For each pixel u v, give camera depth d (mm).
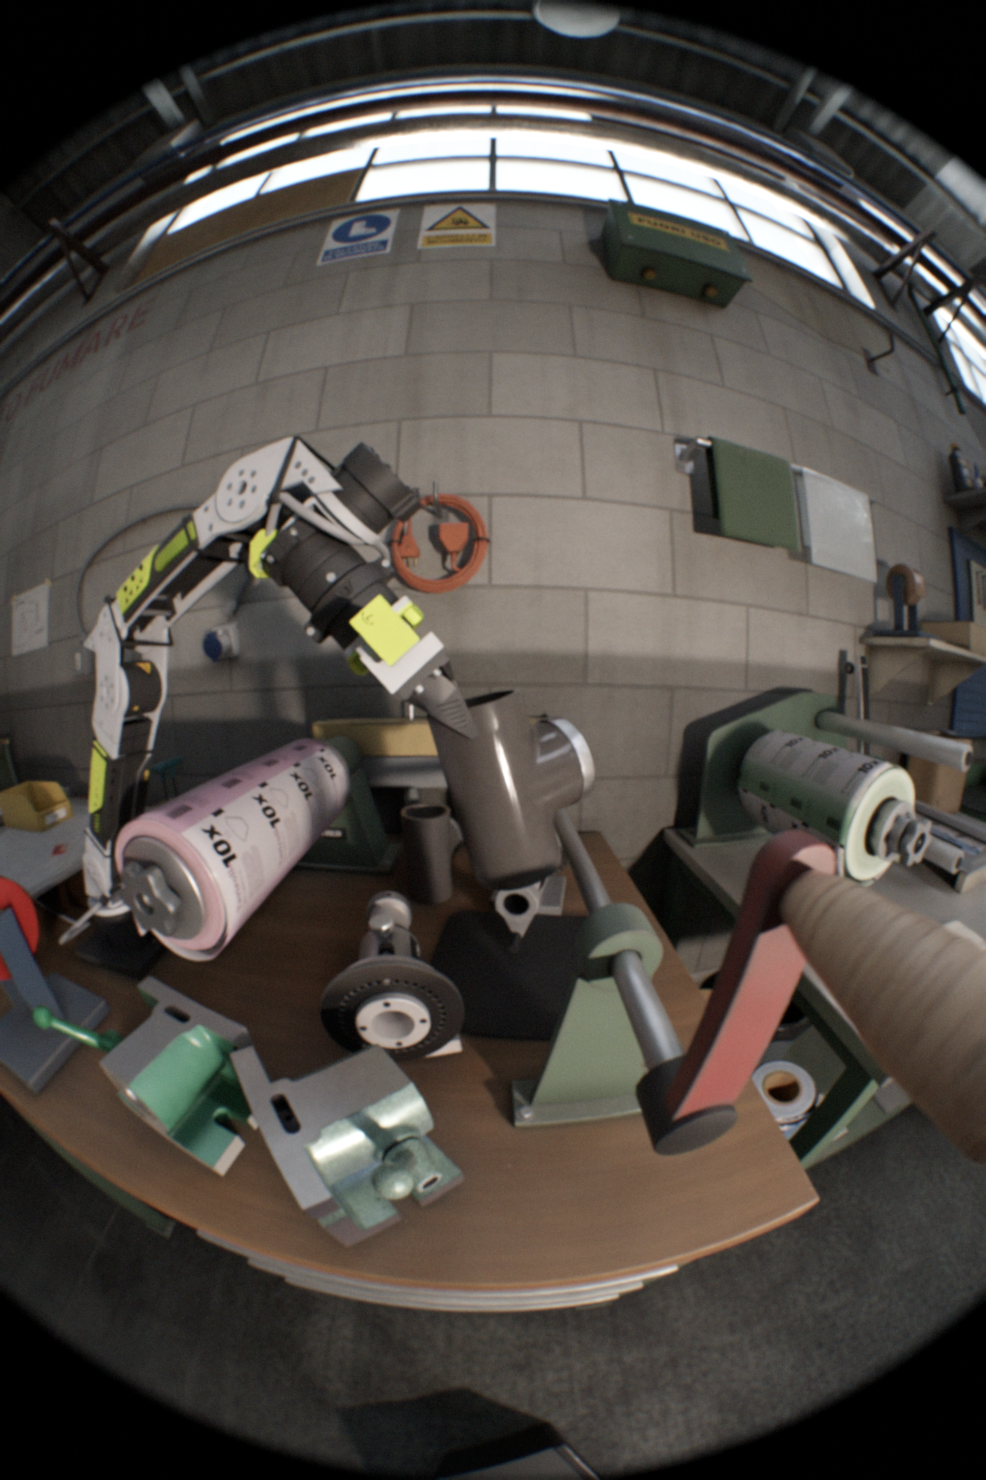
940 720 889
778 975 93
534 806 307
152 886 240
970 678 838
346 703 844
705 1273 319
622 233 469
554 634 828
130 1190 106
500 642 829
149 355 608
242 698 835
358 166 489
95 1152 115
